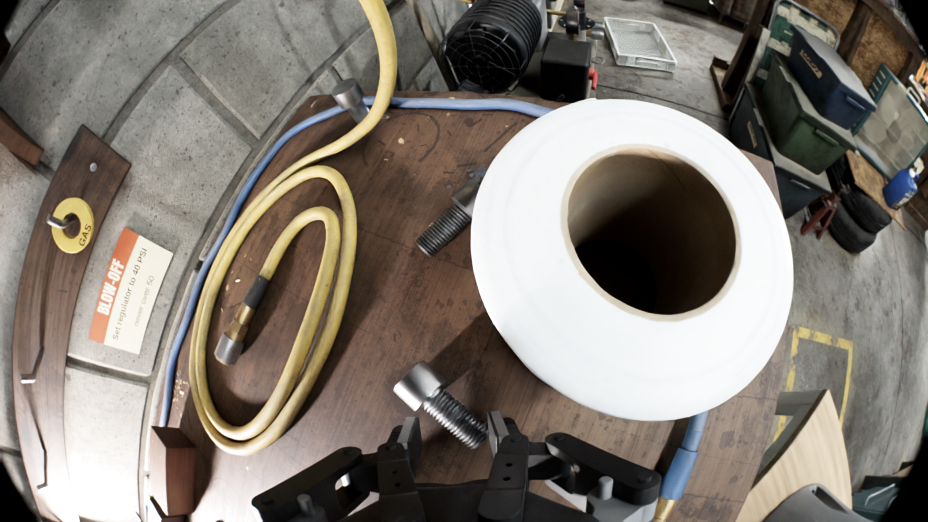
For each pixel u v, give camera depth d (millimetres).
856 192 511
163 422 222
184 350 269
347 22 438
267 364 234
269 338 245
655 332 87
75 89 97
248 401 222
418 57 671
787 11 472
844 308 603
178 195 280
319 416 204
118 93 156
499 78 491
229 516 168
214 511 171
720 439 128
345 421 198
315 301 220
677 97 1320
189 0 182
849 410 385
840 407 430
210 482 188
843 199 615
